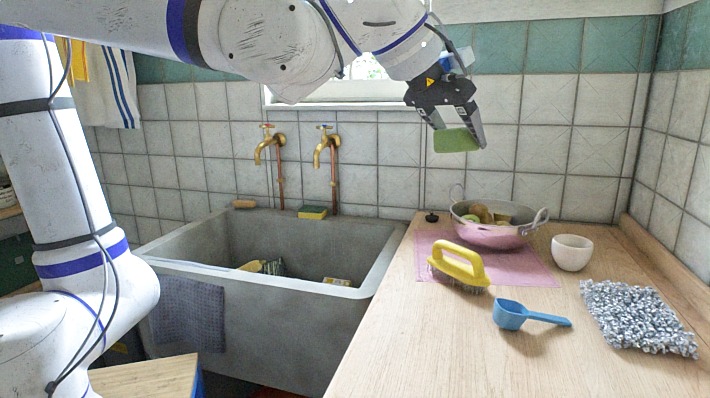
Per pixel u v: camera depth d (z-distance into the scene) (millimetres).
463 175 1234
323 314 891
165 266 1019
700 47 775
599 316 680
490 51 1109
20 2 405
